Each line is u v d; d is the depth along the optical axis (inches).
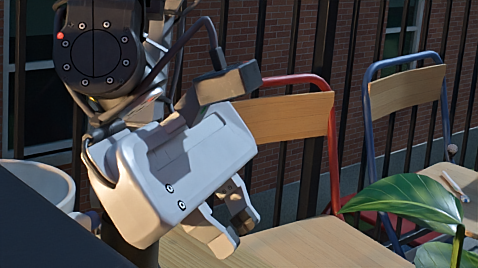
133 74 20.17
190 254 35.28
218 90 21.81
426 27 88.61
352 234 65.37
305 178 77.95
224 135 25.13
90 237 10.63
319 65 75.13
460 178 82.13
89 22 20.02
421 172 82.51
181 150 22.39
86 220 22.20
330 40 74.93
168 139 21.99
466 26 95.60
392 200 12.89
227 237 22.00
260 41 68.21
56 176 29.37
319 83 67.90
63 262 9.86
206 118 25.03
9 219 10.87
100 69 19.90
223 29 64.49
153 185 19.86
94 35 20.00
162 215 19.42
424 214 12.23
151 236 19.52
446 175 81.09
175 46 22.03
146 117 31.58
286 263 58.95
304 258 60.09
